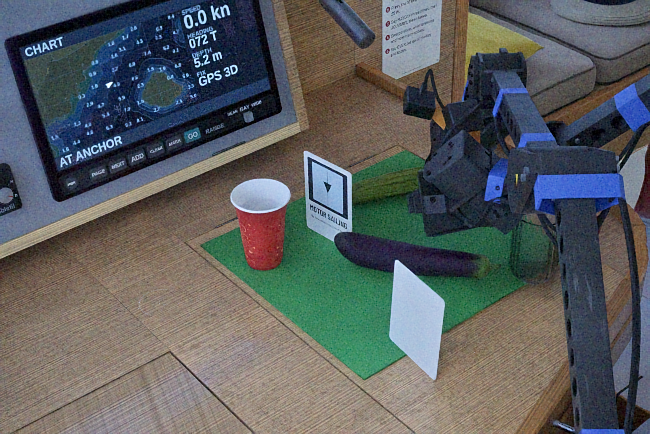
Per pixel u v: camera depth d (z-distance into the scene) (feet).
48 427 3.995
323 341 4.340
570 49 9.006
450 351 4.289
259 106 5.230
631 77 9.145
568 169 3.285
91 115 4.698
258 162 5.517
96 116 4.713
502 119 4.430
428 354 4.119
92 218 4.832
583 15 9.428
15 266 4.828
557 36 9.267
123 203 4.912
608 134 4.049
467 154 4.137
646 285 6.630
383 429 3.946
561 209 3.244
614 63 8.977
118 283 4.707
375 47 6.328
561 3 9.640
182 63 4.919
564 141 4.095
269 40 5.234
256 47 5.146
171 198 5.258
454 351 4.289
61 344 4.380
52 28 4.512
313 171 4.782
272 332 4.411
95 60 4.656
